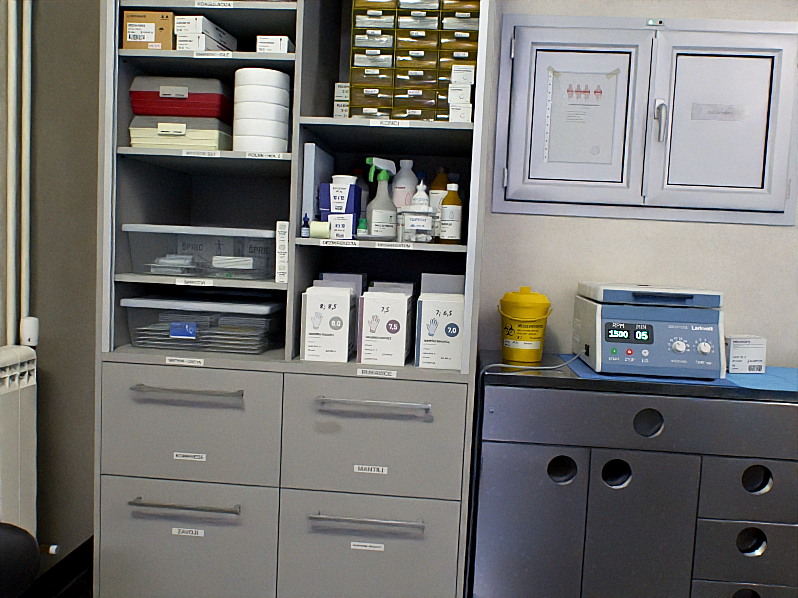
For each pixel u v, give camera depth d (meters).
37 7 2.052
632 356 1.991
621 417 1.946
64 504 2.343
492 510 1.993
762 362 2.161
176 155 1.887
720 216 2.357
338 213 1.945
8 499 1.840
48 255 2.177
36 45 2.057
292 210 1.876
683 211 2.364
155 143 1.952
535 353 2.207
